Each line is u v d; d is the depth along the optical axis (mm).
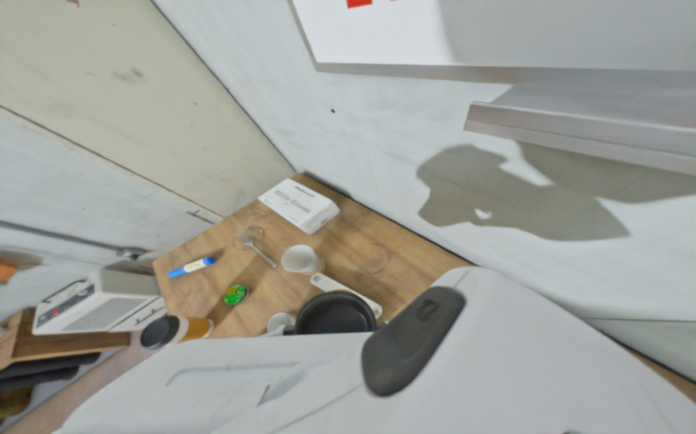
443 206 317
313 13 167
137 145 485
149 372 96
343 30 162
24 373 1061
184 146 543
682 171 69
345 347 119
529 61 108
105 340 1278
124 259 1317
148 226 1283
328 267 483
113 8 356
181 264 588
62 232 1047
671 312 204
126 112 441
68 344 1139
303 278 479
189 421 69
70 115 398
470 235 338
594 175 147
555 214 196
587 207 170
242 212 678
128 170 505
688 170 68
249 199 771
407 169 296
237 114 573
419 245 469
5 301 1078
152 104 458
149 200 1198
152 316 1363
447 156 224
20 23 316
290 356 110
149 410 73
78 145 430
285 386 80
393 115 225
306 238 552
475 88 150
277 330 166
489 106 92
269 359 107
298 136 476
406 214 444
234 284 508
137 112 451
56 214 992
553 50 99
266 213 649
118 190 1082
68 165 918
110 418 70
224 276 530
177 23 390
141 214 1218
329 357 87
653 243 160
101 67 386
